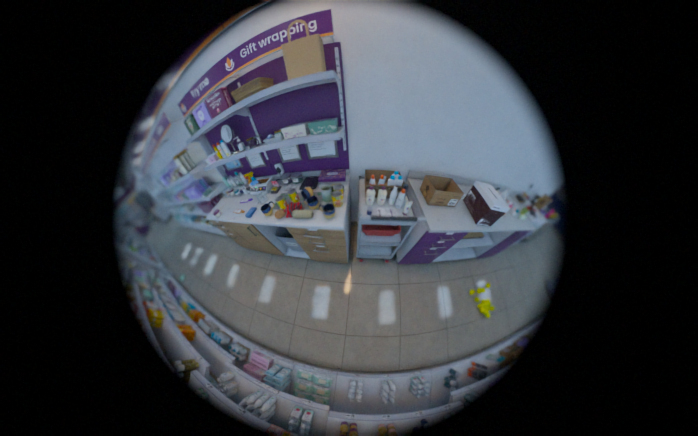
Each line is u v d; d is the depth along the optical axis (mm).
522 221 580
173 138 688
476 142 662
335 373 618
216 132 823
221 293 1236
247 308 1142
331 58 448
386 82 547
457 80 378
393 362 713
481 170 837
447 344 688
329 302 1216
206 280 1345
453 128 660
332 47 387
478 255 1114
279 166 1150
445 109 574
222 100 491
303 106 727
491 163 735
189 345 315
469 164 843
